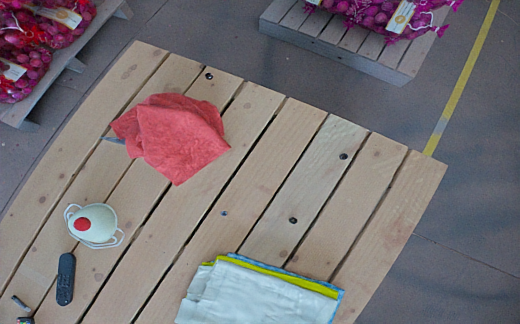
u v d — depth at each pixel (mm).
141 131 533
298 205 582
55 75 1242
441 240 1262
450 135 1336
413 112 1353
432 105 1359
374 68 1305
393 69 1244
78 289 555
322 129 605
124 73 626
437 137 1334
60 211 581
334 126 606
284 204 582
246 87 618
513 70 1392
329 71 1385
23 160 1325
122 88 620
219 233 574
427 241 1262
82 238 535
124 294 555
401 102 1361
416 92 1369
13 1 858
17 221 577
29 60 1106
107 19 1298
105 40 1420
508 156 1320
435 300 1220
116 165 595
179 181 584
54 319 545
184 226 576
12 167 1320
